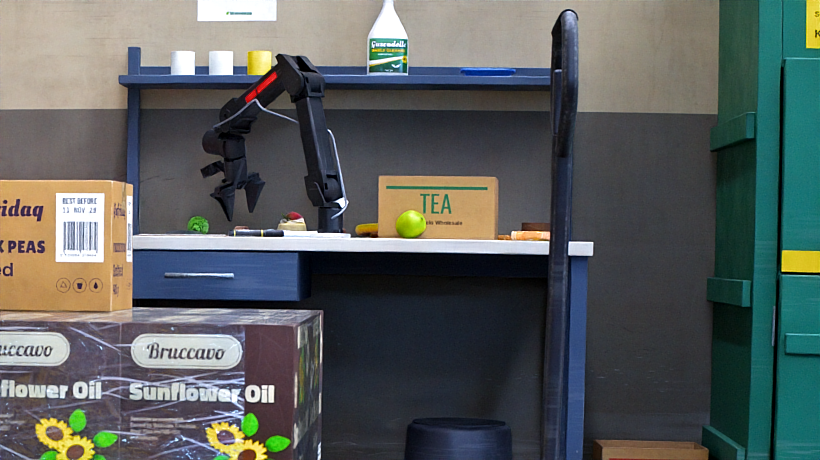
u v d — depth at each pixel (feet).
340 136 17.350
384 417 17.526
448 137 17.190
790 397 14.604
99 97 17.679
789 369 14.586
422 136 17.228
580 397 15.366
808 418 14.596
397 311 17.415
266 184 17.502
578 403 15.373
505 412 17.339
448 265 17.075
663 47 16.794
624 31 16.838
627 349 17.103
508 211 17.164
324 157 15.783
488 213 15.634
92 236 11.840
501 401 17.336
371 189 17.349
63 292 11.904
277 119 17.429
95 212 11.822
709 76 16.751
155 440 10.316
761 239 14.641
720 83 16.490
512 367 17.291
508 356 17.287
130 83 16.944
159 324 10.253
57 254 11.887
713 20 16.697
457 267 17.063
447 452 15.973
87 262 11.861
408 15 17.143
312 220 17.464
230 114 16.450
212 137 16.666
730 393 15.748
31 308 11.950
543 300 17.188
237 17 17.397
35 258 11.912
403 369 17.456
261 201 17.525
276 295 15.624
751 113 14.624
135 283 15.806
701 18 16.713
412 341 17.419
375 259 17.177
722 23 16.362
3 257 11.949
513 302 17.234
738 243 15.441
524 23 16.979
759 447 14.794
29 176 17.857
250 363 10.195
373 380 17.511
